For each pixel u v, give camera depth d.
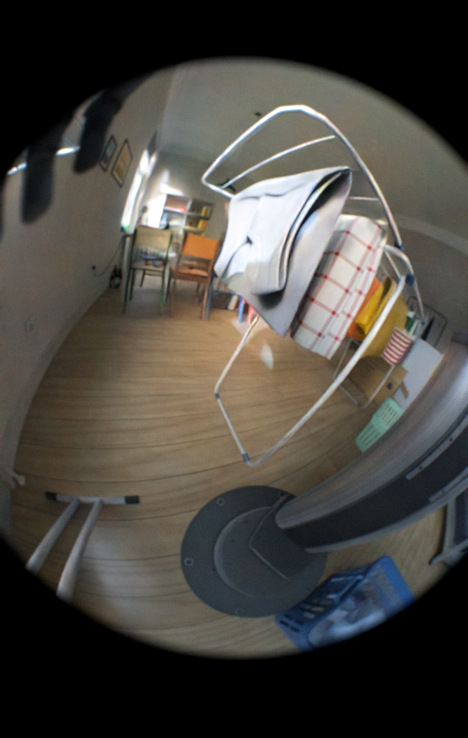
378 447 0.215
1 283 0.182
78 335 0.977
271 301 0.355
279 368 1.471
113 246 1.797
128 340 1.146
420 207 1.198
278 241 0.271
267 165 2.483
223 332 1.734
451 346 0.130
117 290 1.940
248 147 1.889
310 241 0.254
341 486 0.240
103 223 1.155
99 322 1.207
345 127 0.600
